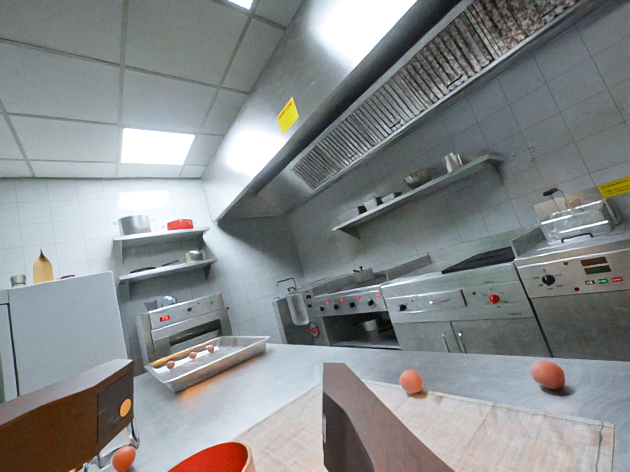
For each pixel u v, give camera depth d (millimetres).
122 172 2735
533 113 1696
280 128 1889
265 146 2073
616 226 1297
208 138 2596
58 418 87
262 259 3509
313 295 2545
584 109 1525
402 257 2553
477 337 1412
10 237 2223
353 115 2314
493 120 1862
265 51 1830
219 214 2979
